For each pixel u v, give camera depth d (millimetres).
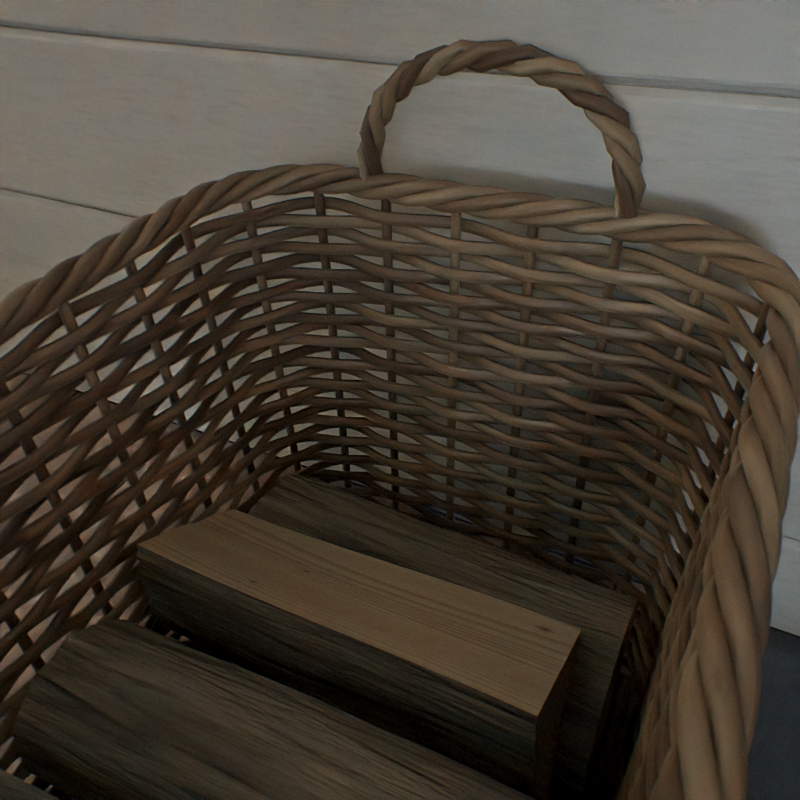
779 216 407
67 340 375
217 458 502
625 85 410
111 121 597
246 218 462
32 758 352
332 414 671
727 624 197
